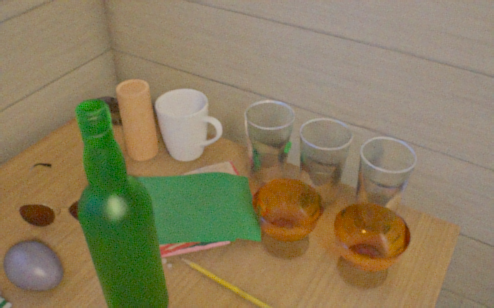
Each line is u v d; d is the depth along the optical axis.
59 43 0.842
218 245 0.651
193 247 0.644
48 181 0.763
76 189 0.749
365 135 0.753
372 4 0.631
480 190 0.697
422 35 0.618
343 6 0.654
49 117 0.878
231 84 0.843
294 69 0.755
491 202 0.698
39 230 0.681
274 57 0.763
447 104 0.652
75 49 0.879
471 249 0.764
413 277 0.619
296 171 0.785
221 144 0.841
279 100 0.809
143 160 0.805
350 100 0.732
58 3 0.811
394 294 0.599
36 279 0.566
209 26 0.797
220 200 0.682
